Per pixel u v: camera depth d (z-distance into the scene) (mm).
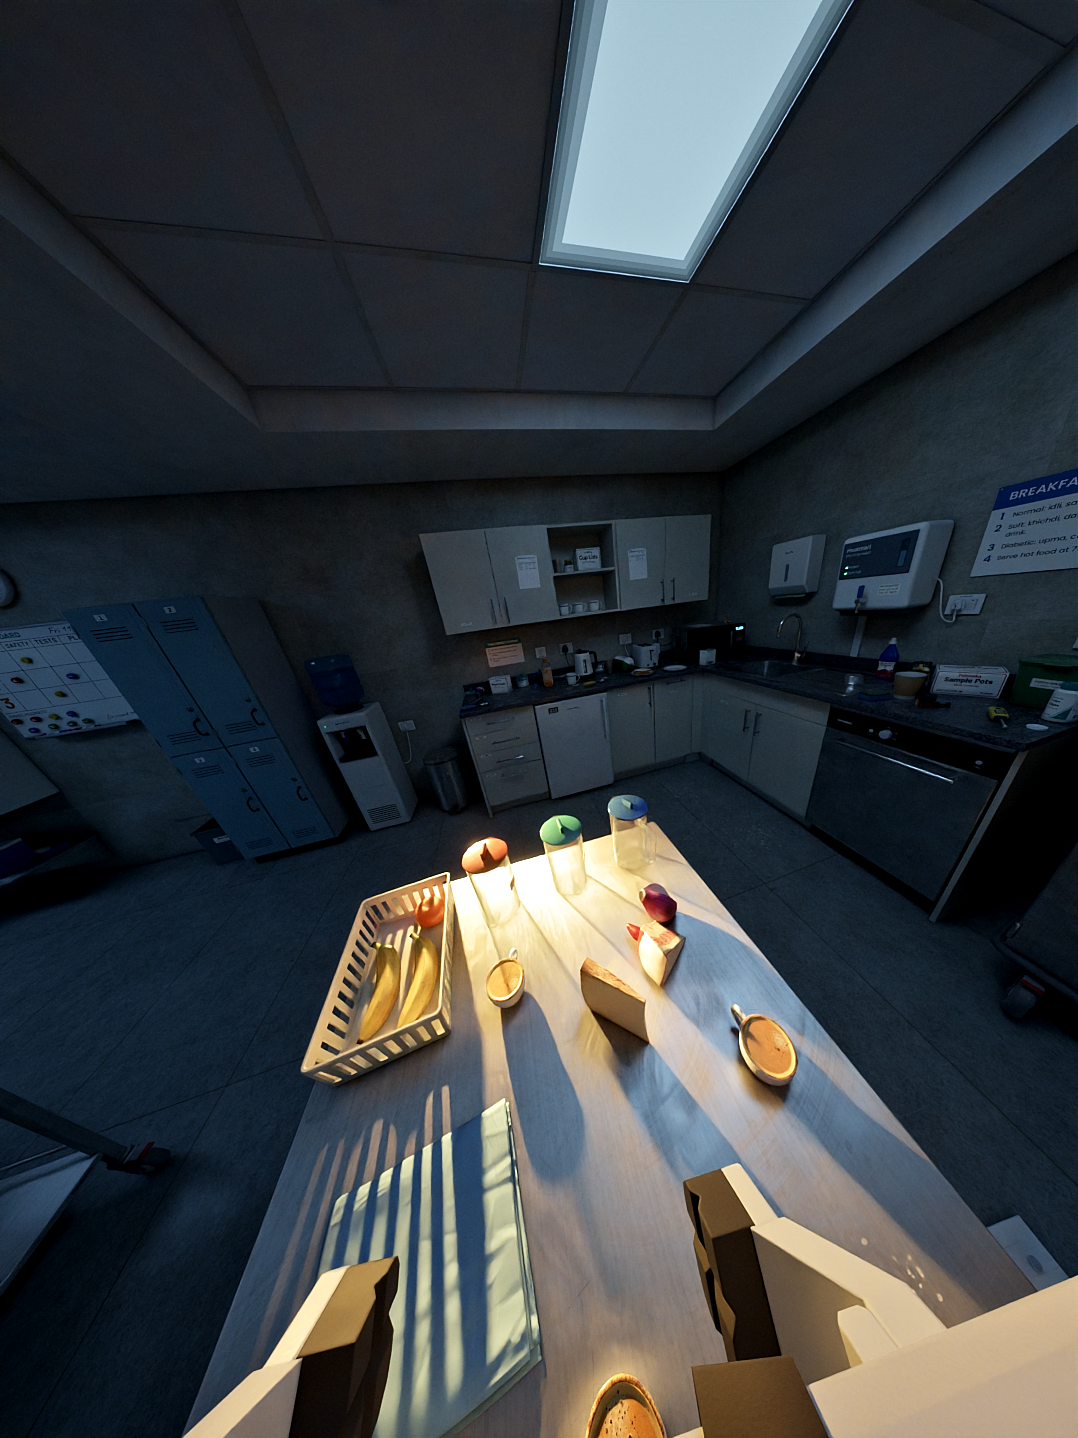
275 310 970
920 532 1292
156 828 2244
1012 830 1124
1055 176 739
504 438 1608
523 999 500
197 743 1762
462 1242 300
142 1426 577
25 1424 589
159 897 1954
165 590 1809
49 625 1714
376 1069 438
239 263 837
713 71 618
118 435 1198
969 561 1302
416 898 718
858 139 744
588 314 1130
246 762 1868
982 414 1180
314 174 693
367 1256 299
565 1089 397
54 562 1645
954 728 1046
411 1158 355
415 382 1343
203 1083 1060
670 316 1176
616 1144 349
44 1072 1140
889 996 1051
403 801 2347
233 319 978
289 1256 306
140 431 1195
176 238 767
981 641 1320
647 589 2301
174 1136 945
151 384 1001
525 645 2513
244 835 2016
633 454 1971
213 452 1385
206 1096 1027
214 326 990
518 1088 403
